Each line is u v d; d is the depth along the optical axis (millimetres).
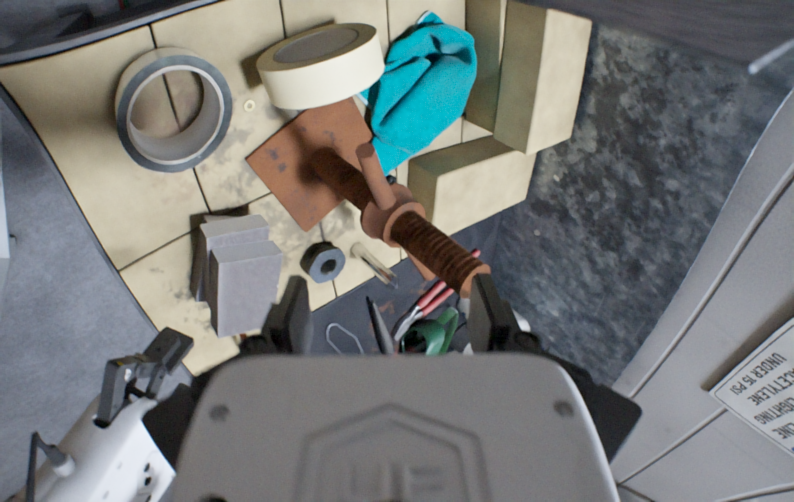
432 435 81
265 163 423
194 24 293
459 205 591
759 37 113
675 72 389
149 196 359
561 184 647
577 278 712
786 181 356
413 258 428
